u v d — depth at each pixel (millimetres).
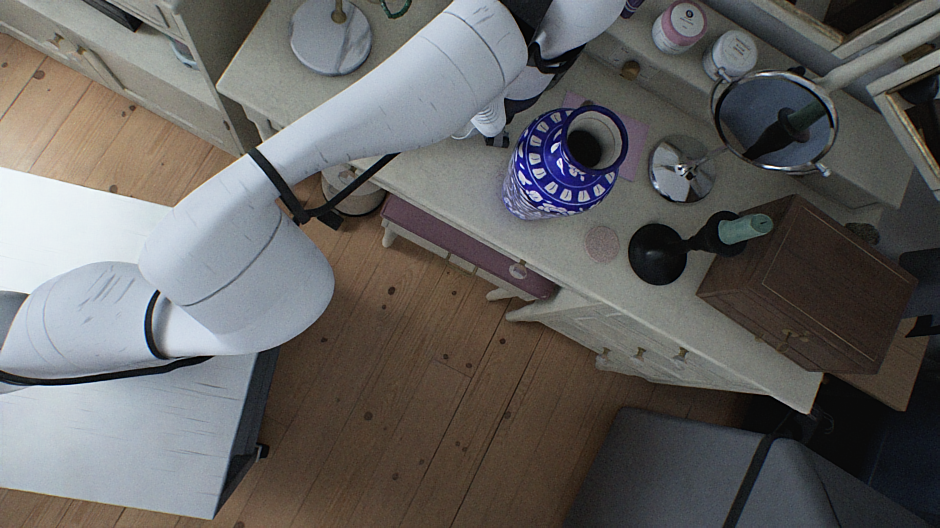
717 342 953
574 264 923
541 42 506
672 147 964
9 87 1505
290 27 868
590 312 1112
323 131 399
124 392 934
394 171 888
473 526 1586
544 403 1665
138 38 1171
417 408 1597
